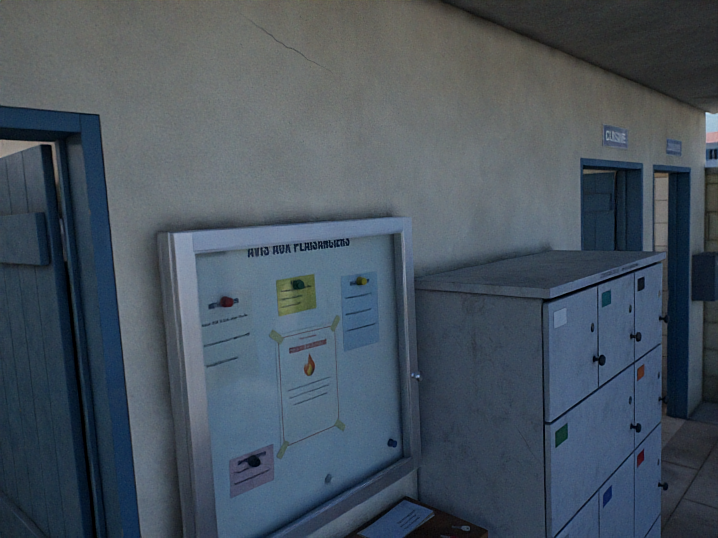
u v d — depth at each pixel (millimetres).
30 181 1149
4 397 1468
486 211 2045
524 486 1511
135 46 1066
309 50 1389
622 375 1844
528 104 2259
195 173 1169
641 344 1985
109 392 1052
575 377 1549
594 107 2779
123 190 1058
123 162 1057
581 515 1618
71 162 1049
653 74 3027
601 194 3500
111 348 1052
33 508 1402
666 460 3767
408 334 1612
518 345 1475
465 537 1508
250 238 1193
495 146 2077
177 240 1068
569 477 1542
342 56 1474
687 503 3230
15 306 1314
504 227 2149
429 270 1796
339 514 1425
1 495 1566
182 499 1160
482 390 1571
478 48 1966
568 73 2536
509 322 1487
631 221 3436
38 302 1201
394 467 1591
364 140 1548
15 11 917
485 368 1556
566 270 1722
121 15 1044
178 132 1137
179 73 1134
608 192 3487
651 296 2054
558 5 1881
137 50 1069
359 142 1534
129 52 1058
